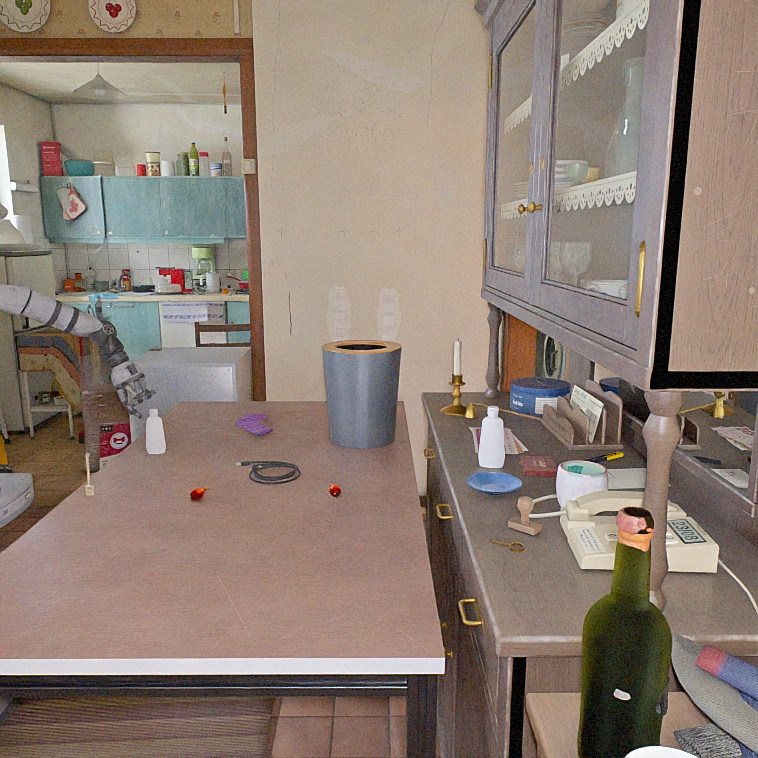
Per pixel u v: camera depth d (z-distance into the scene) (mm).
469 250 3265
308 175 3188
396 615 1177
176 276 6580
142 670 1062
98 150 6533
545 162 1344
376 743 1924
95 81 3965
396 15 3047
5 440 4692
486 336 3352
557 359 5423
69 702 2085
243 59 3114
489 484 1381
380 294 3305
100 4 3068
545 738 761
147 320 6275
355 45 3072
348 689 1081
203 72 5242
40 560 1379
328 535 1493
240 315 6272
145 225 6340
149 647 1086
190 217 6328
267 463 1948
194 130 6501
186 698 2102
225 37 3107
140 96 6138
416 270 3283
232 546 1440
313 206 3217
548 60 1319
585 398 1731
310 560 1377
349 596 1240
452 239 3253
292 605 1210
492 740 1037
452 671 1569
